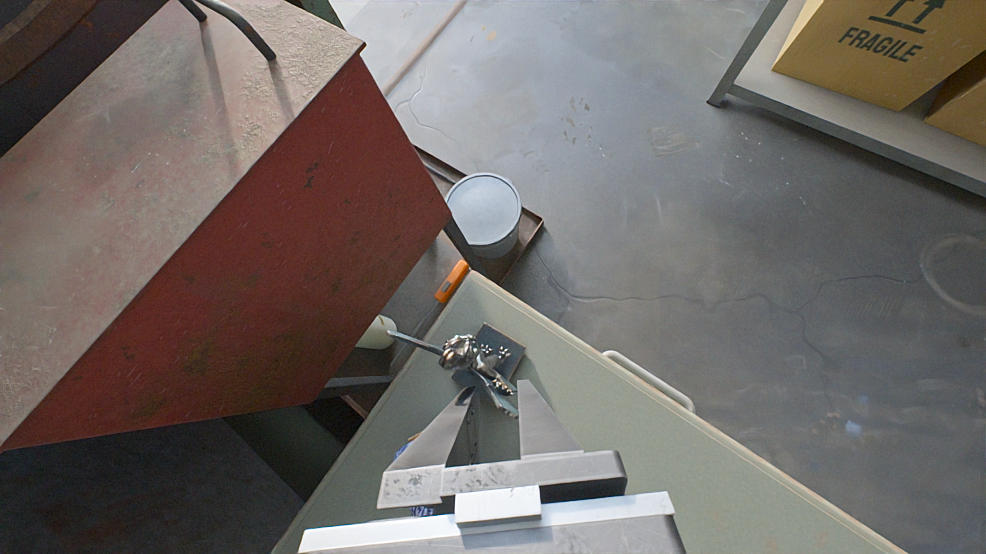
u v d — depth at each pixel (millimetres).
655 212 1124
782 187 1100
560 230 1144
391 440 304
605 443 285
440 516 97
